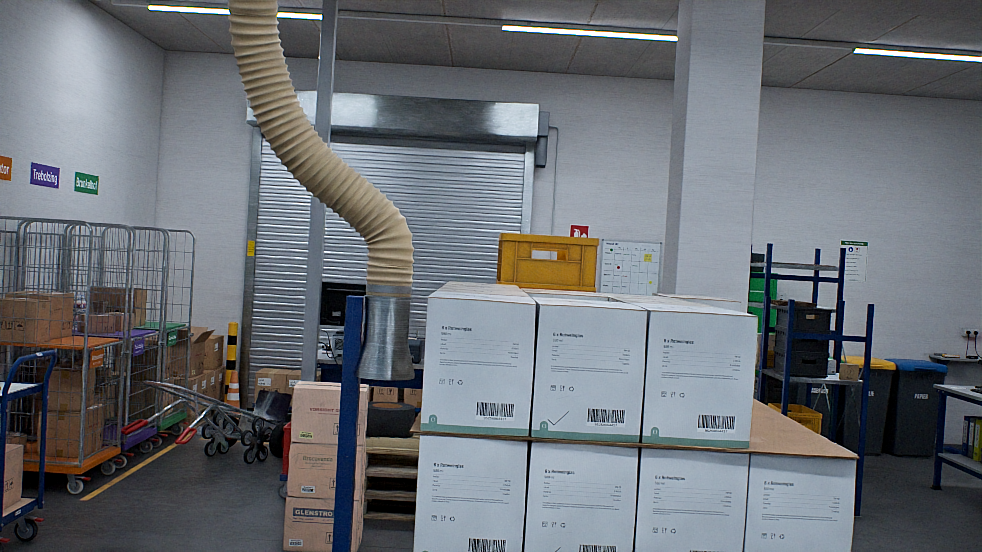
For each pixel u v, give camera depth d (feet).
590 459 5.919
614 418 5.917
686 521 5.930
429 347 5.904
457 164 33.002
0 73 22.002
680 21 19.053
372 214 7.444
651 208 33.249
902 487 26.878
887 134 33.272
